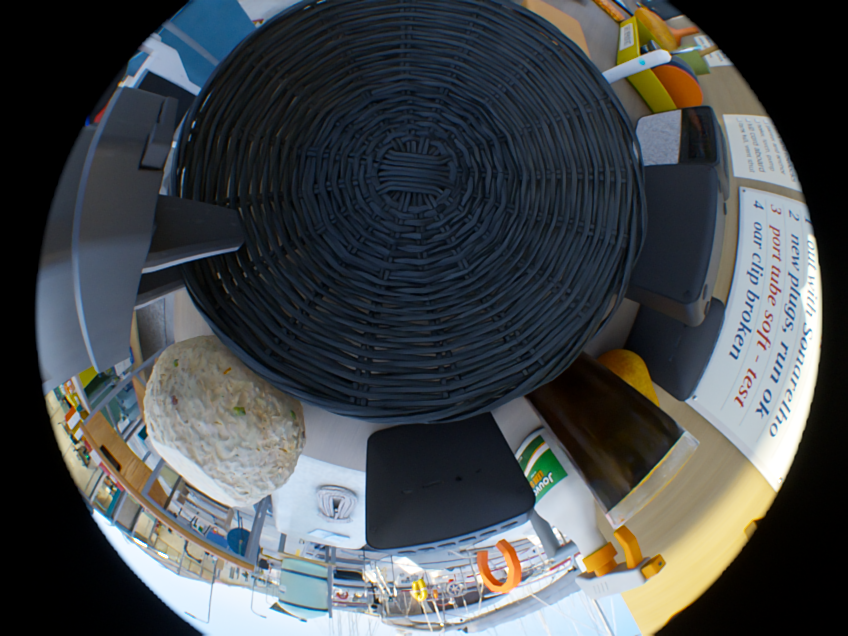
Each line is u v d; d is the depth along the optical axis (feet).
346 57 0.224
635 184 0.266
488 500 0.339
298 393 0.287
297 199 0.369
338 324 0.384
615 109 0.208
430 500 0.374
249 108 0.197
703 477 0.243
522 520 0.310
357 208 0.406
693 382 0.357
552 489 0.521
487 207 0.441
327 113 0.319
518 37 0.184
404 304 0.454
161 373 0.183
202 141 0.165
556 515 0.468
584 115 0.260
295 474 1.778
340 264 0.436
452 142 0.383
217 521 6.373
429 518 0.334
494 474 0.391
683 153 0.224
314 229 0.402
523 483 0.347
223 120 0.177
